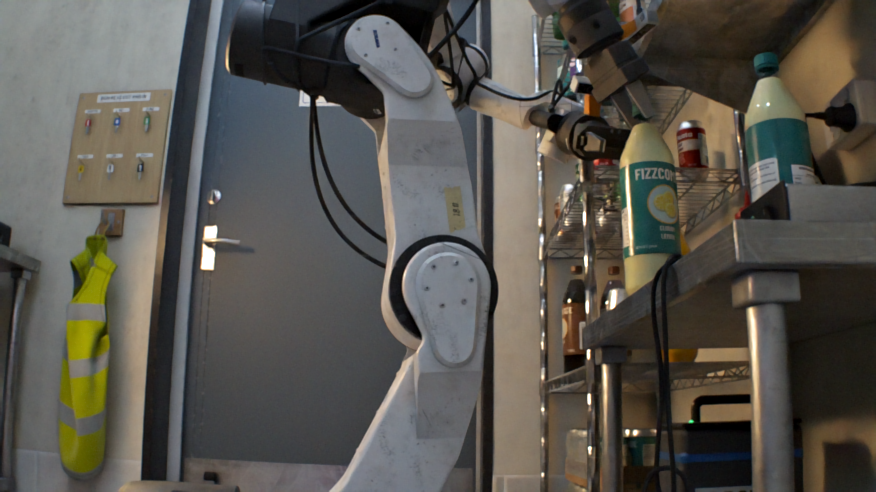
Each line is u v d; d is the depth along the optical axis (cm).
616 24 110.7
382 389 226.7
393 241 96.0
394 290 91.5
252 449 222.9
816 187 71.0
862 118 96.4
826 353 114.8
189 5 242.2
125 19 242.1
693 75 138.3
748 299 61.8
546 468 201.7
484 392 210.8
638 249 105.6
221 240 231.9
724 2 119.4
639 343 122.5
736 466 101.5
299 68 99.9
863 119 96.4
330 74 99.4
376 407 225.5
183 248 236.2
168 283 225.4
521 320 215.8
